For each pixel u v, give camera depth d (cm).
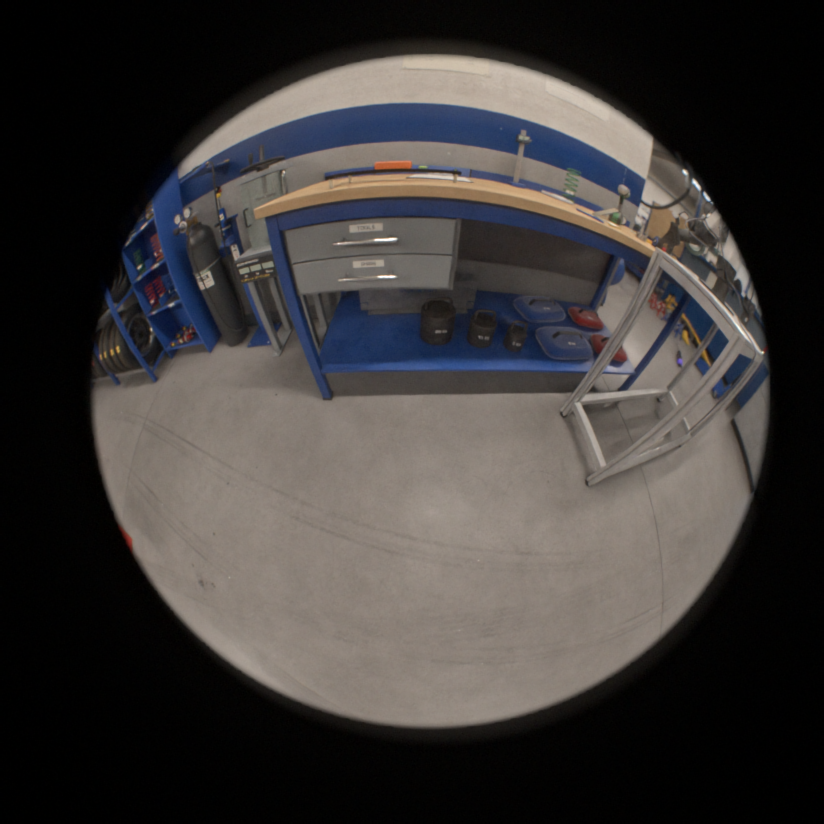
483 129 66.5
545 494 91.5
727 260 22.8
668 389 116.3
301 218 49.7
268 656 36.2
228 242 82.2
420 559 75.1
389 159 80.2
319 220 51.4
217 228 85.1
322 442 100.7
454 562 74.8
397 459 99.0
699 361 167.5
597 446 90.6
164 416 95.2
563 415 113.8
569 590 64.5
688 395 43.4
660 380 141.7
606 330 135.8
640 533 75.3
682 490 85.5
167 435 88.3
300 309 75.1
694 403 41.0
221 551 62.1
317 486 88.6
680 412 46.6
